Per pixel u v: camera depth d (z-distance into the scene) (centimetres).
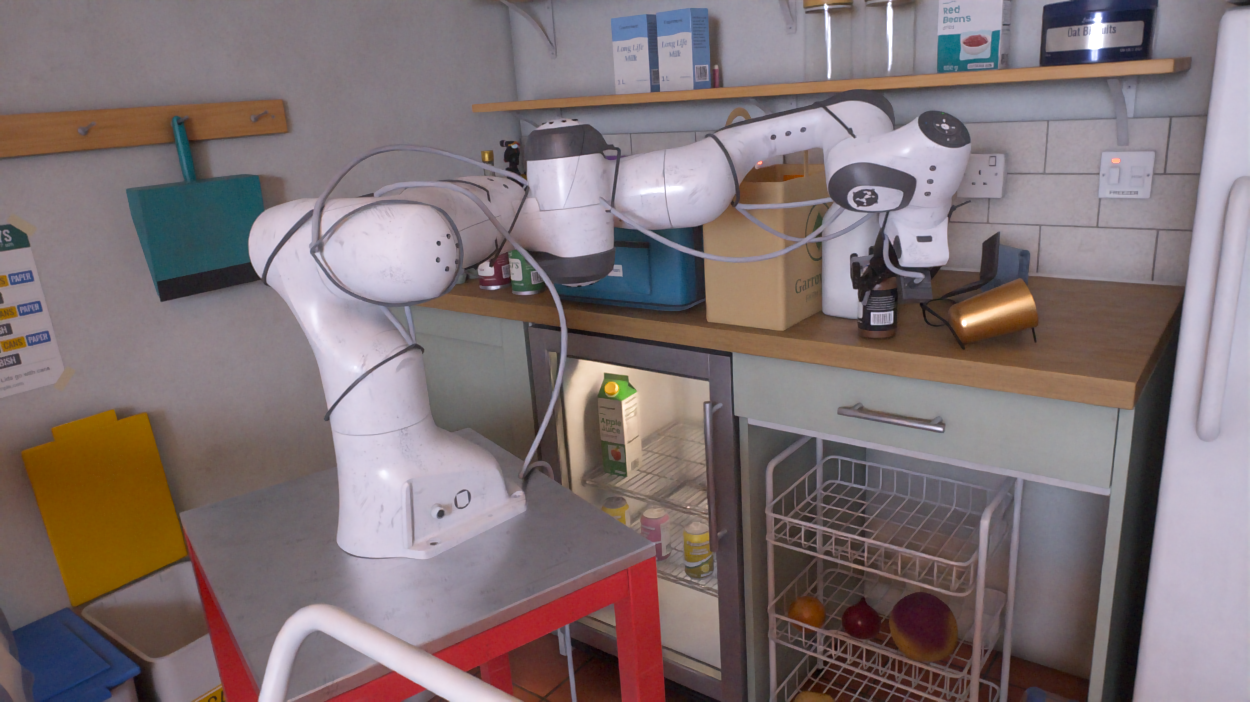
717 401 158.0
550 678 202.1
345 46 198.4
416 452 95.3
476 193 103.6
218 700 154.1
